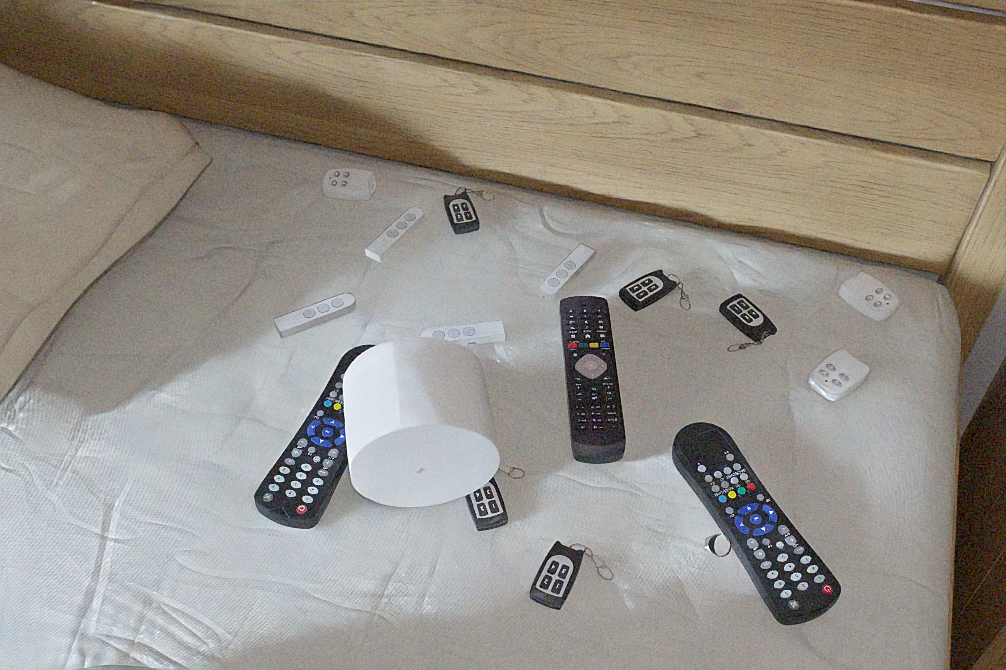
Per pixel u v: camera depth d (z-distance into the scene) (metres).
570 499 1.047
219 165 1.349
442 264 1.244
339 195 1.304
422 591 0.986
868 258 1.306
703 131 1.242
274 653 0.944
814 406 1.120
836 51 1.124
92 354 1.153
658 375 1.143
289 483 1.029
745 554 0.987
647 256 1.256
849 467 1.074
